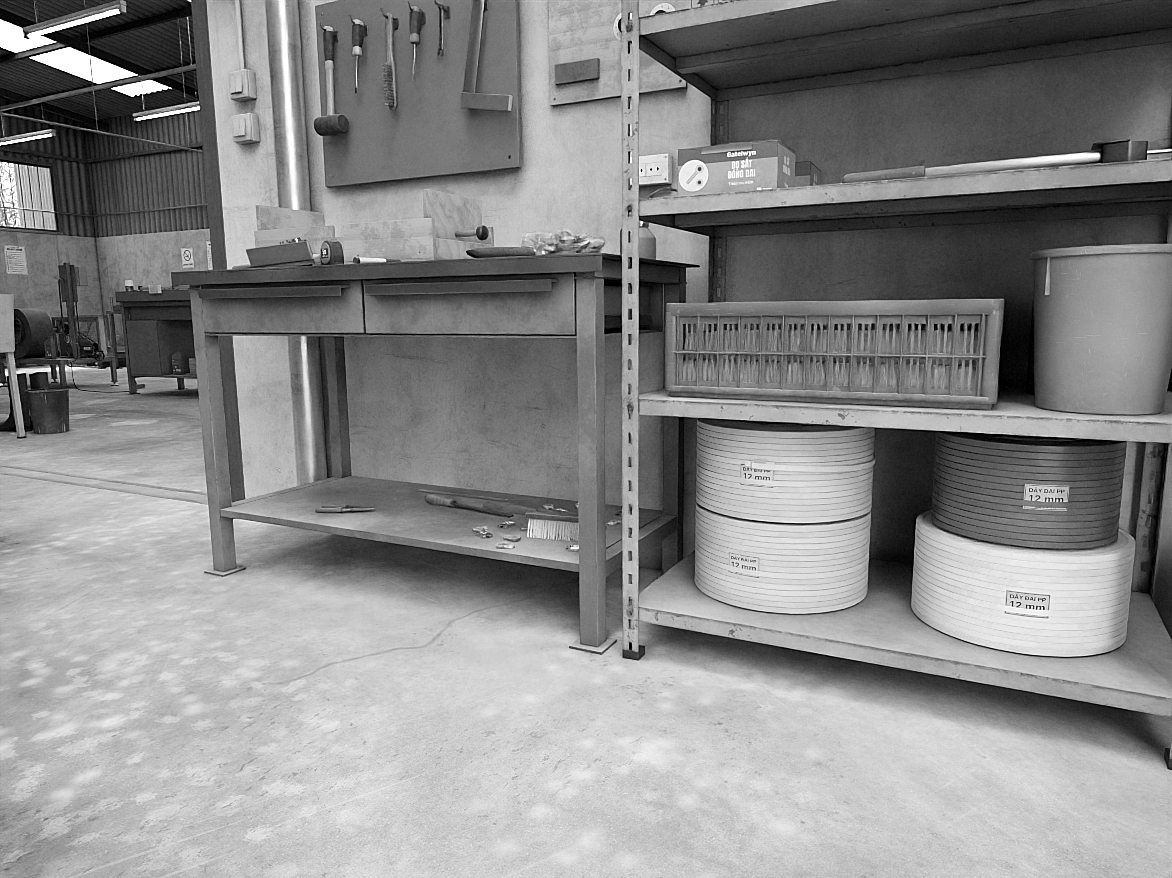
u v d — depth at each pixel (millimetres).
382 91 2485
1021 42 1687
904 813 1201
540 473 2472
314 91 2658
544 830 1170
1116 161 1273
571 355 2363
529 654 1767
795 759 1347
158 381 8959
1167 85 1645
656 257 2200
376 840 1151
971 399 1405
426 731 1448
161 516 3000
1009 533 1462
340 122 2512
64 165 12728
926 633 1558
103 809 1229
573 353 2359
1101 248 1281
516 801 1239
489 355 2494
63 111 12042
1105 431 1281
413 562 2422
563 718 1489
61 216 12711
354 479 2695
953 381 1420
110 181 12846
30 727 1476
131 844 1148
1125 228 1712
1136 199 1441
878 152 1909
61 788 1285
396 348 2658
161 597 2145
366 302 1939
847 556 1665
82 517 2997
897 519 2011
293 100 2600
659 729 1447
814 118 1963
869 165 1922
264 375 2957
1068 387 1358
